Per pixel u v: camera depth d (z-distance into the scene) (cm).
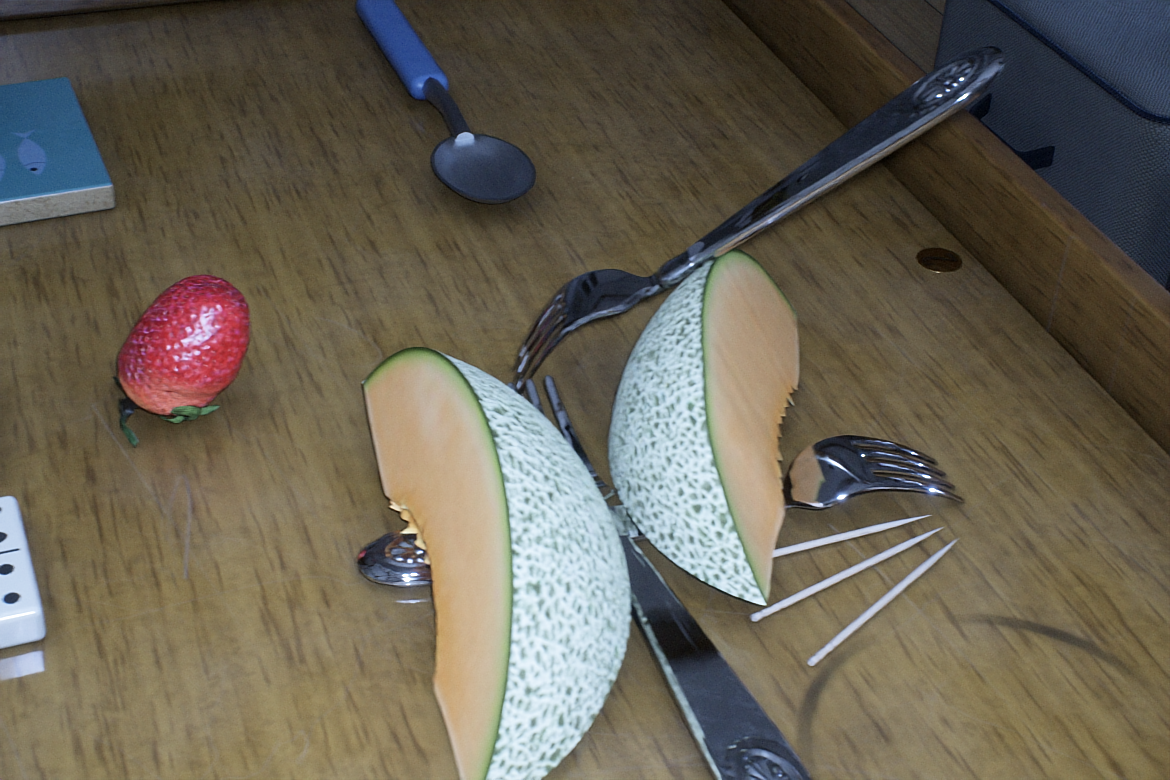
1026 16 165.5
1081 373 60.8
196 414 55.7
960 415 58.5
